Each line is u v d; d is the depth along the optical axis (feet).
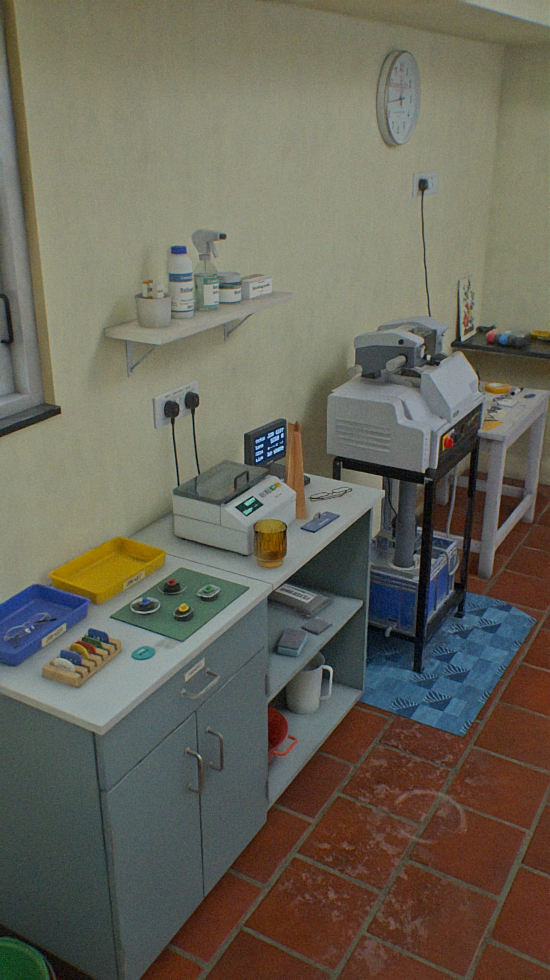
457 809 8.315
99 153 6.485
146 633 6.261
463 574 11.282
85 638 5.982
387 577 10.253
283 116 8.537
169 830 6.363
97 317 6.819
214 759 6.747
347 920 7.173
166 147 7.125
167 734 6.073
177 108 7.147
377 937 7.032
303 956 6.874
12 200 5.997
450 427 9.376
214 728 6.647
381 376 10.075
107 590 6.619
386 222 11.084
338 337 10.553
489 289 14.911
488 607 11.687
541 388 15.042
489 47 12.991
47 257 6.245
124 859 5.914
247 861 7.739
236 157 7.995
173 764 6.225
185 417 8.118
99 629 6.310
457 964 6.803
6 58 5.722
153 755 5.969
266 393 9.324
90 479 7.131
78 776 5.655
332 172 9.610
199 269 7.847
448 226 12.999
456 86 12.187
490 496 11.953
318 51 8.857
